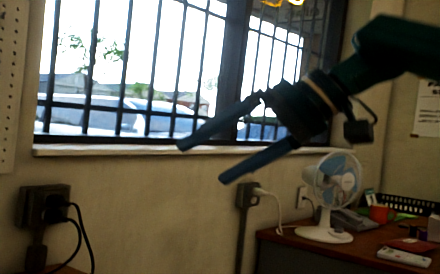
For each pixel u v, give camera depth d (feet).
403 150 8.970
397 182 9.010
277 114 1.563
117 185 3.788
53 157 3.291
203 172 4.674
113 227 3.806
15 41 2.907
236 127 5.792
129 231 3.953
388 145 9.142
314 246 5.120
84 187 3.531
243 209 5.274
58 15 4.019
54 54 4.024
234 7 5.774
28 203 3.065
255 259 5.681
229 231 5.165
